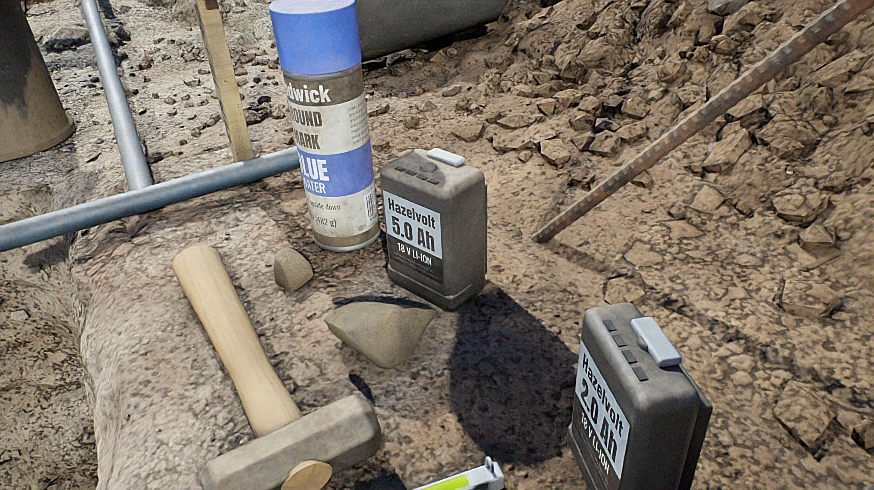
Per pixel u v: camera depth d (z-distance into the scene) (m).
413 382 0.449
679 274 0.523
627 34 0.862
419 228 0.479
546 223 0.612
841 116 0.575
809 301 0.465
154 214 0.671
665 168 0.628
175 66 1.266
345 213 0.568
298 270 0.544
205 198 0.698
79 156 0.922
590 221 0.599
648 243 0.559
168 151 0.841
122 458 0.414
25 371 0.960
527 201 0.643
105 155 0.905
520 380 0.447
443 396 0.437
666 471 0.301
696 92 0.683
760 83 0.403
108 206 0.639
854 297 0.470
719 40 0.697
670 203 0.595
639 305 0.507
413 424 0.418
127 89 1.120
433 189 0.451
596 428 0.334
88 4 1.154
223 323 0.466
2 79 0.878
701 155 0.630
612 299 0.512
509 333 0.487
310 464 0.356
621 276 0.535
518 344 0.476
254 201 0.687
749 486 0.370
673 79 0.721
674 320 0.486
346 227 0.576
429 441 0.406
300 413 0.397
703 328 0.476
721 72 0.678
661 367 0.292
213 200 0.692
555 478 0.379
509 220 0.631
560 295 0.524
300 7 0.485
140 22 1.417
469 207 0.468
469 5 1.086
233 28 1.425
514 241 0.598
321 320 0.511
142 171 0.686
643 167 0.484
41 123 0.936
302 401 0.438
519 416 0.420
